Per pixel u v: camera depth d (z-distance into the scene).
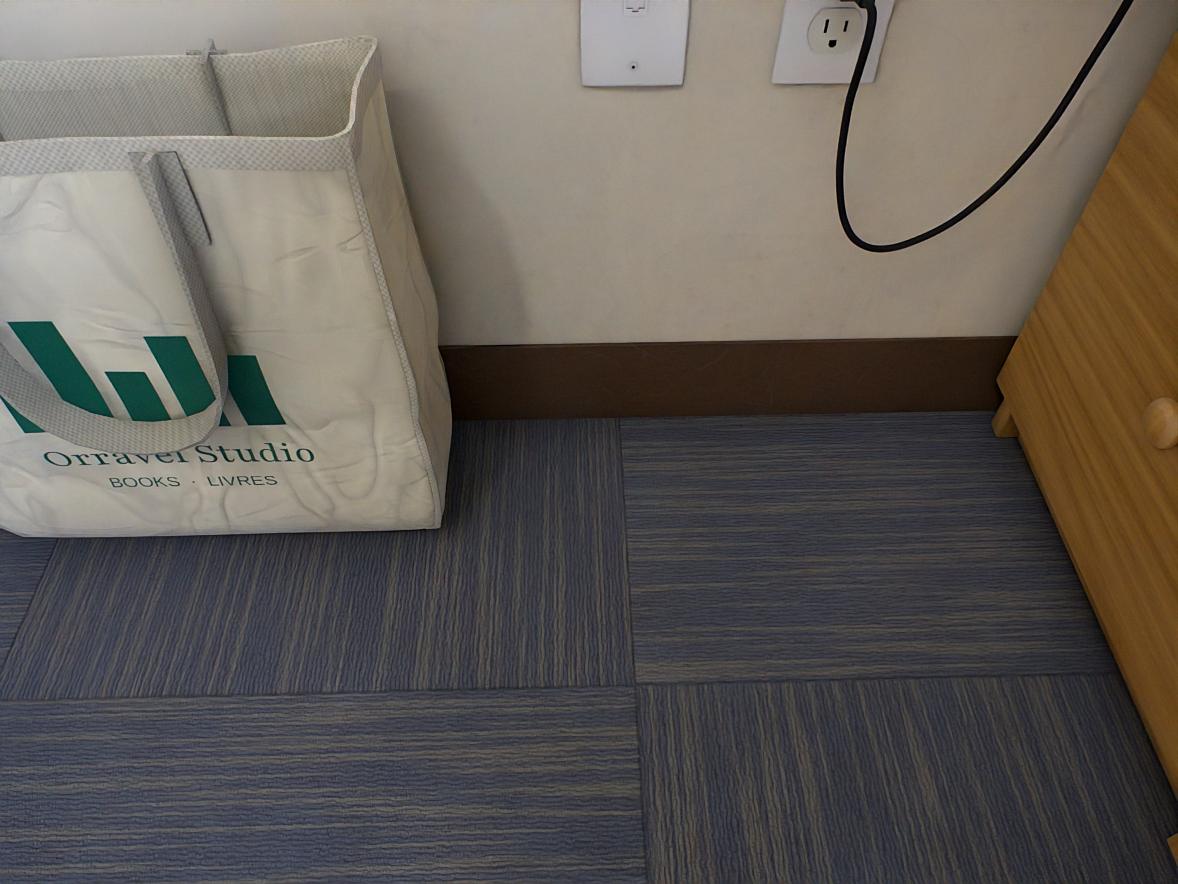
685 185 0.657
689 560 0.751
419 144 0.624
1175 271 0.554
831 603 0.725
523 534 0.768
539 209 0.670
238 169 0.470
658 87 0.596
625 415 0.851
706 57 0.581
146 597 0.727
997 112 0.617
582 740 0.651
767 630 0.709
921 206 0.677
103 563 0.748
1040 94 0.608
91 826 0.611
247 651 0.696
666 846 0.603
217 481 0.674
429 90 0.593
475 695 0.673
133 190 0.477
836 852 0.601
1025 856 0.600
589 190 0.658
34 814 0.616
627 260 0.710
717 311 0.755
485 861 0.597
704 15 0.559
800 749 0.647
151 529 0.722
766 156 0.640
